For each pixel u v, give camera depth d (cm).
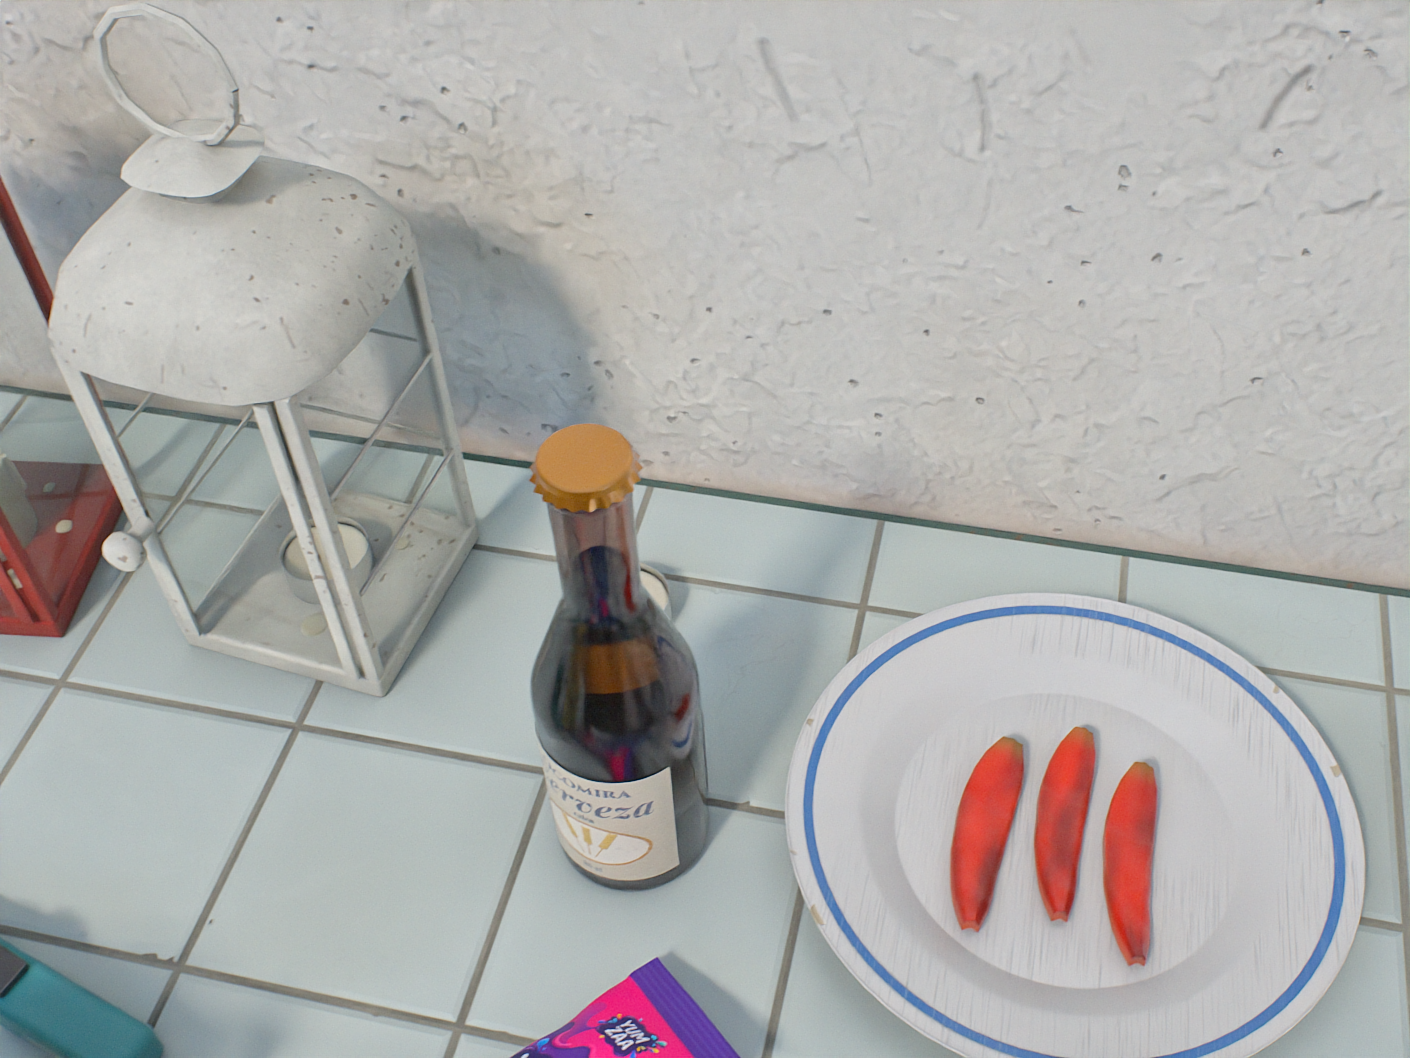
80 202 71.6
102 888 58.9
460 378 74.4
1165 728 61.3
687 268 66.2
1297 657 64.2
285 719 63.8
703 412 72.3
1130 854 56.9
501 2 58.7
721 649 65.5
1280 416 64.7
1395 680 63.3
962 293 63.8
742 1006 54.8
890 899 56.1
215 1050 54.4
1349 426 64.3
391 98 63.2
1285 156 56.0
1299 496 67.7
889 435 70.7
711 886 58.0
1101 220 59.7
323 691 64.7
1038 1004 53.2
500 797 61.0
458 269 69.3
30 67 66.3
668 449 74.7
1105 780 59.9
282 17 61.5
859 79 57.6
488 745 62.6
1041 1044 51.8
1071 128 57.1
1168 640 62.8
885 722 61.1
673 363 70.5
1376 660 64.0
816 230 63.2
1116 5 53.2
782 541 69.5
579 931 57.0
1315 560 70.3
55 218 72.7
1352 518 68.0
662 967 54.8
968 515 73.3
